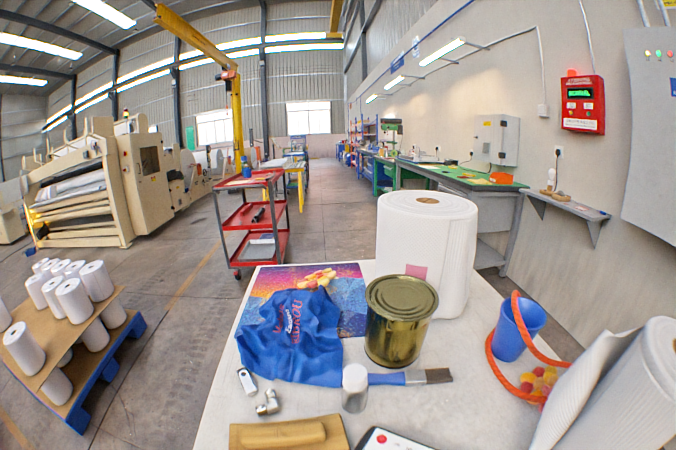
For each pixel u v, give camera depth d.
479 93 1.956
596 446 0.055
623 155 0.644
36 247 2.215
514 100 1.504
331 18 9.359
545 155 1.302
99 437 0.433
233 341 0.382
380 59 5.680
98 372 0.711
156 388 0.862
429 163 2.650
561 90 0.944
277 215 2.093
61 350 0.530
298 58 12.149
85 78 9.632
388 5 4.238
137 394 0.782
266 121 13.176
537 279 1.447
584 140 0.922
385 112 5.360
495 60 1.579
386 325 0.298
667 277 0.360
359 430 0.233
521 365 0.282
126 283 1.768
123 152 2.282
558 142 1.152
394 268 0.424
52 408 0.324
